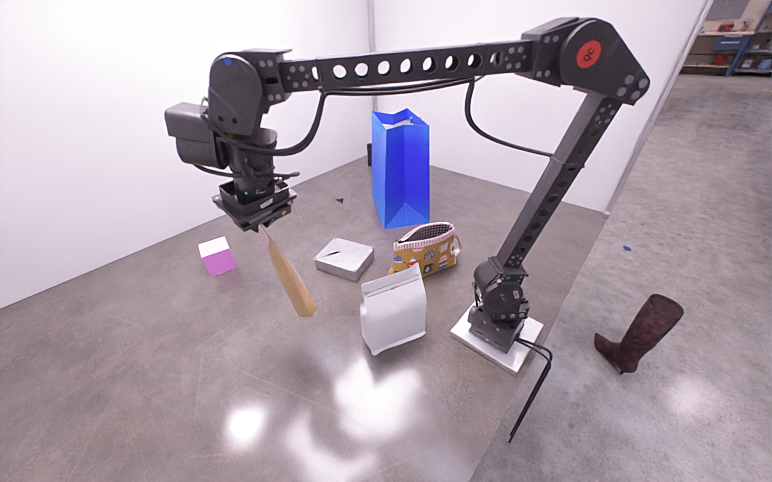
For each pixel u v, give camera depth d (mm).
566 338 1576
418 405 569
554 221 1058
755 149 3520
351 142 1565
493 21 1051
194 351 689
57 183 820
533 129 1123
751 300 1724
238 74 318
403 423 545
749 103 5176
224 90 325
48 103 755
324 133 1417
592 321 1655
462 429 533
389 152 914
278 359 662
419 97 1389
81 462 517
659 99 848
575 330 1613
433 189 1302
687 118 4629
